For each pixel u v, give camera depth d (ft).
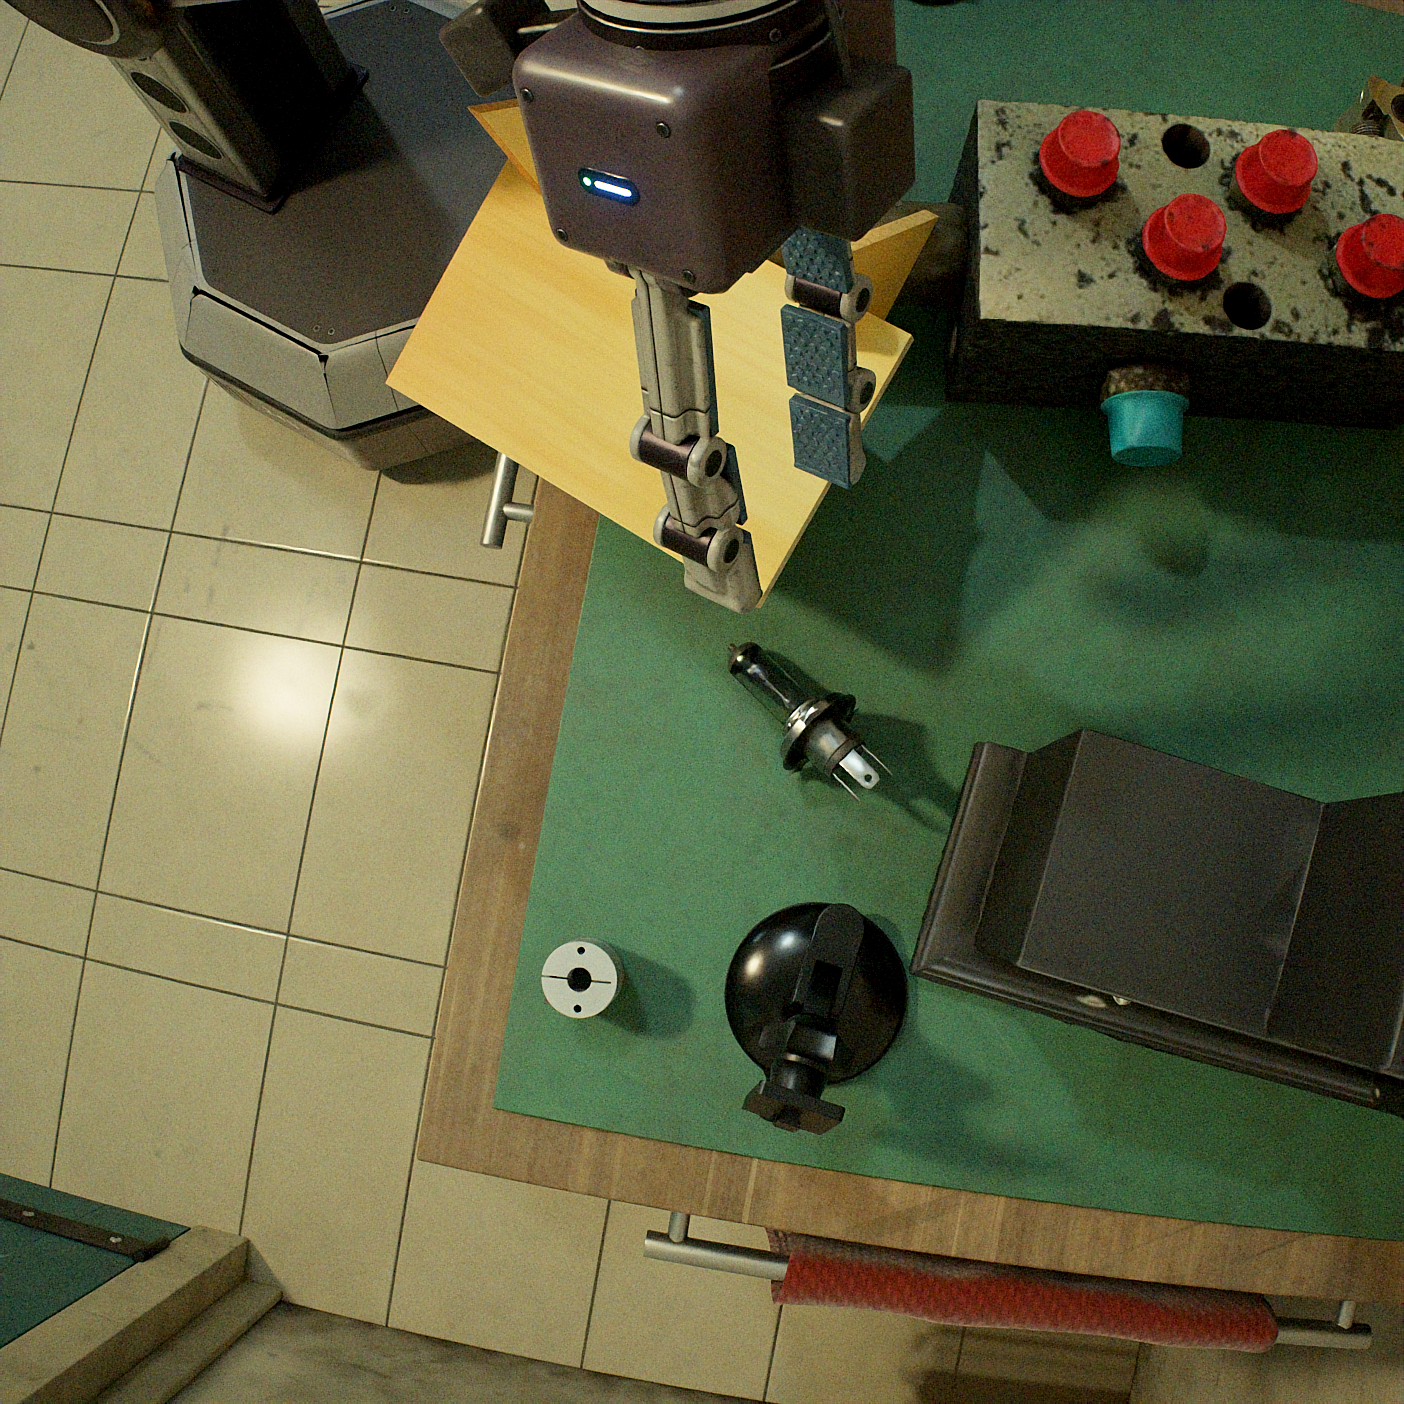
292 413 4.296
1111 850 1.524
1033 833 1.648
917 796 1.917
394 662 4.774
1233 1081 1.848
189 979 4.629
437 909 4.648
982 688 1.936
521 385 1.837
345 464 4.883
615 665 1.953
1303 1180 1.824
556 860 1.916
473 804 4.702
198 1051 4.592
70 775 4.744
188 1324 3.960
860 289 1.386
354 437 4.296
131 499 4.887
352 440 4.338
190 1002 4.618
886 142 1.041
